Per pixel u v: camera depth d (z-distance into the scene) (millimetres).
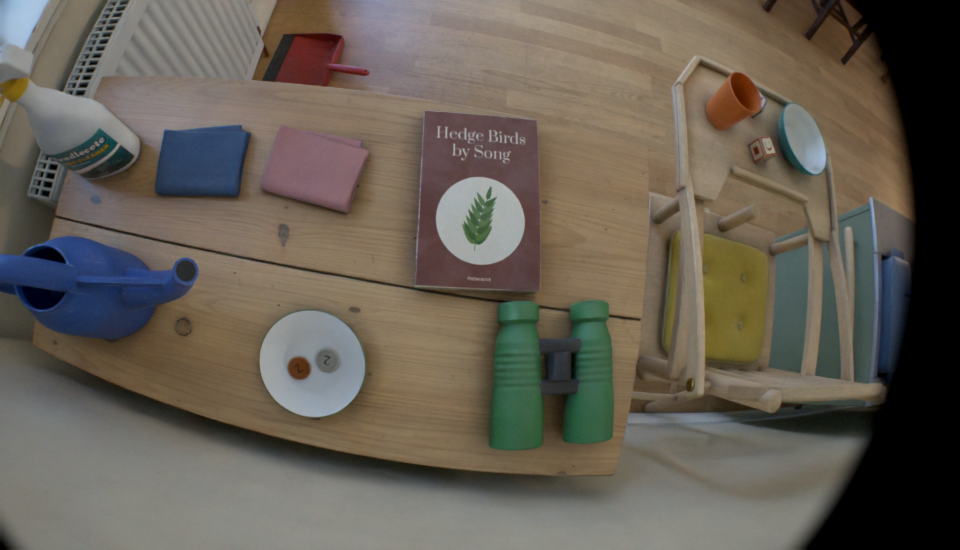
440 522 343
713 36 1482
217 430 498
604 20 1468
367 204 505
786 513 268
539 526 343
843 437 541
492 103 1378
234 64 1116
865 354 520
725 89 514
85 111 398
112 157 471
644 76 1418
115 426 378
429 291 488
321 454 508
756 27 1518
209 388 459
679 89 574
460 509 382
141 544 185
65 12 545
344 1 1466
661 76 1421
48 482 200
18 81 300
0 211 502
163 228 498
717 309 644
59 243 372
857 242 604
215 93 536
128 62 670
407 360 470
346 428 453
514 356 426
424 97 1380
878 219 548
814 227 544
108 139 443
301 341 465
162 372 461
